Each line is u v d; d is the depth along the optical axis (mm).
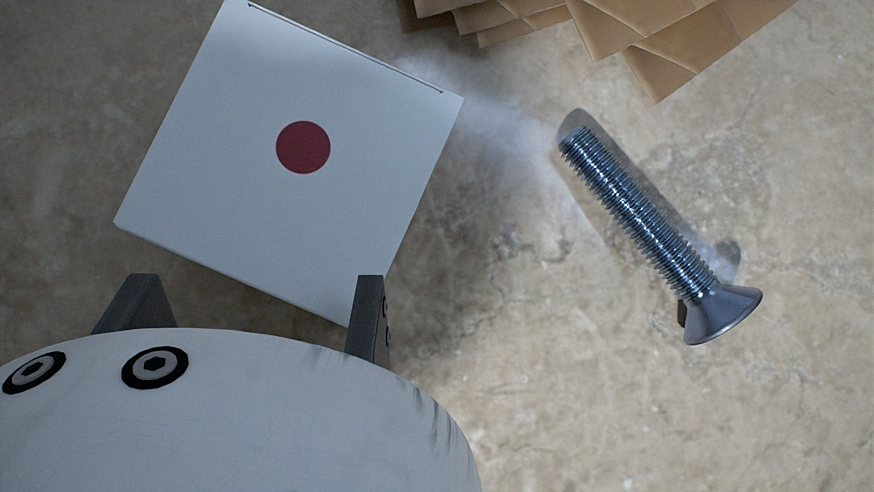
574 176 175
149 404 61
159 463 56
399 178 119
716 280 161
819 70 185
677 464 171
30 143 162
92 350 69
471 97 174
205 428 59
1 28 163
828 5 187
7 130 161
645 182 177
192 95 116
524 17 170
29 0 165
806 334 178
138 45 167
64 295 159
